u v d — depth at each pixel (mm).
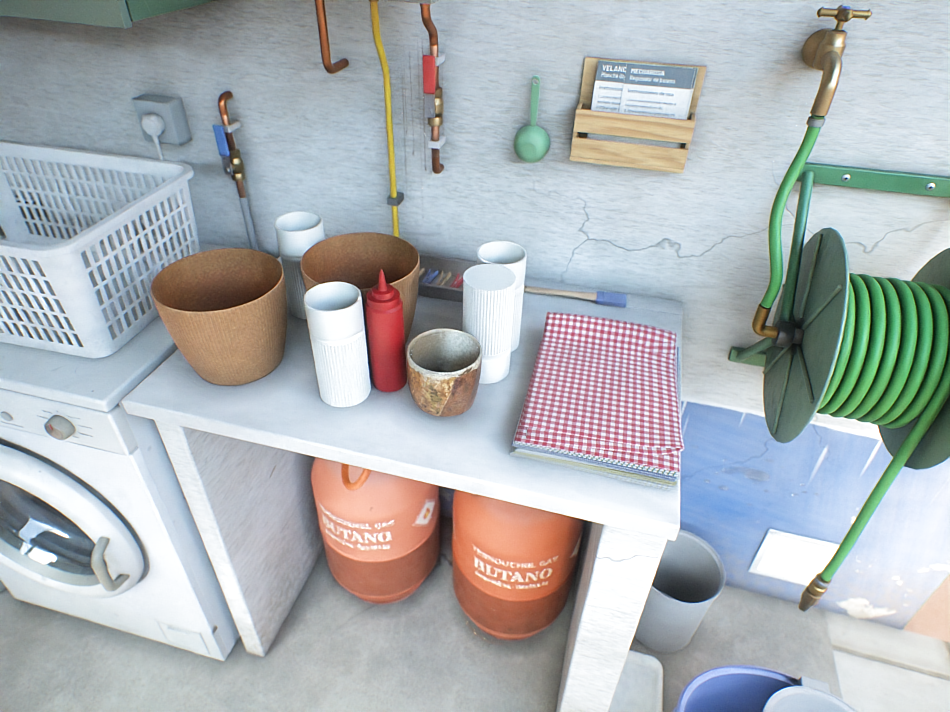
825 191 1034
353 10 1066
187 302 1013
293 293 1109
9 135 1431
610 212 1153
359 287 1122
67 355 1055
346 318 860
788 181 907
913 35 885
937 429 882
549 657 1518
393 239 1067
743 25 930
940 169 973
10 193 1292
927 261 1057
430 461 870
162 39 1192
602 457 839
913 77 913
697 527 1584
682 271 1184
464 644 1538
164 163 1167
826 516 1447
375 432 913
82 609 1520
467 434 914
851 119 964
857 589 1560
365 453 879
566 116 1073
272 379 1002
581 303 1204
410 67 1096
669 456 842
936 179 970
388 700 1431
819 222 1066
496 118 1108
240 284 1051
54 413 1020
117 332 1056
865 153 987
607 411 905
